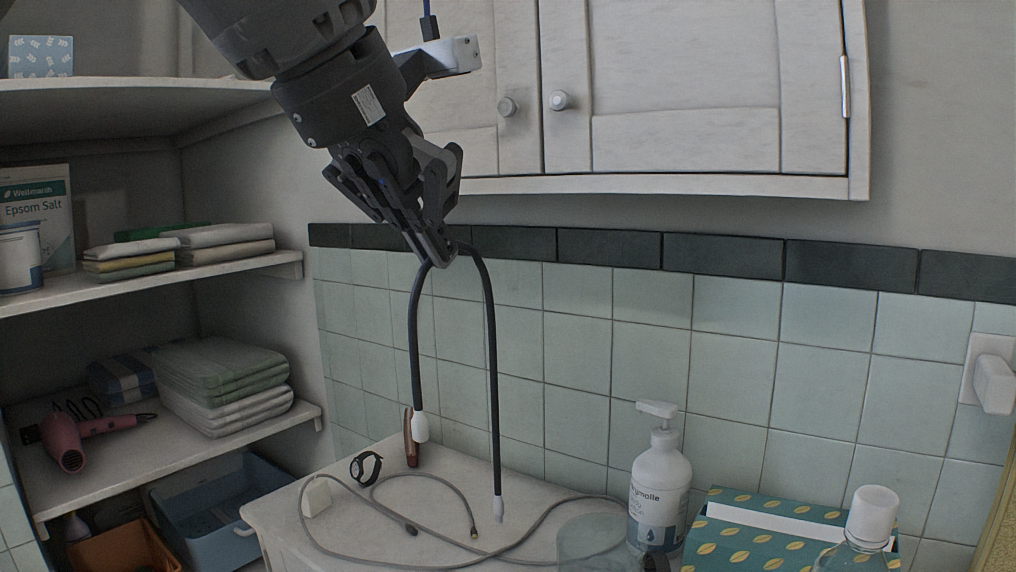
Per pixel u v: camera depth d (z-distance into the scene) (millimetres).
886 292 495
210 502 1343
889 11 436
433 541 659
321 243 1073
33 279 769
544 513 707
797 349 567
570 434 786
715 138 431
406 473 826
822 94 369
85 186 1279
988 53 381
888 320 497
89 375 1241
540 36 513
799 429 578
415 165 337
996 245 416
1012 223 401
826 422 556
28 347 1180
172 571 998
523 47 527
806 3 358
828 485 563
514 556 625
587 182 516
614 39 473
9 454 809
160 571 1080
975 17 380
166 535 1168
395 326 980
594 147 503
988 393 375
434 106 621
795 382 574
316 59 274
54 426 857
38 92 668
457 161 321
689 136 445
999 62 376
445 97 609
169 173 1489
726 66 417
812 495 577
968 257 431
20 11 1025
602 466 761
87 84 716
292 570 681
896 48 442
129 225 1405
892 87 454
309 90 279
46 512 705
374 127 310
